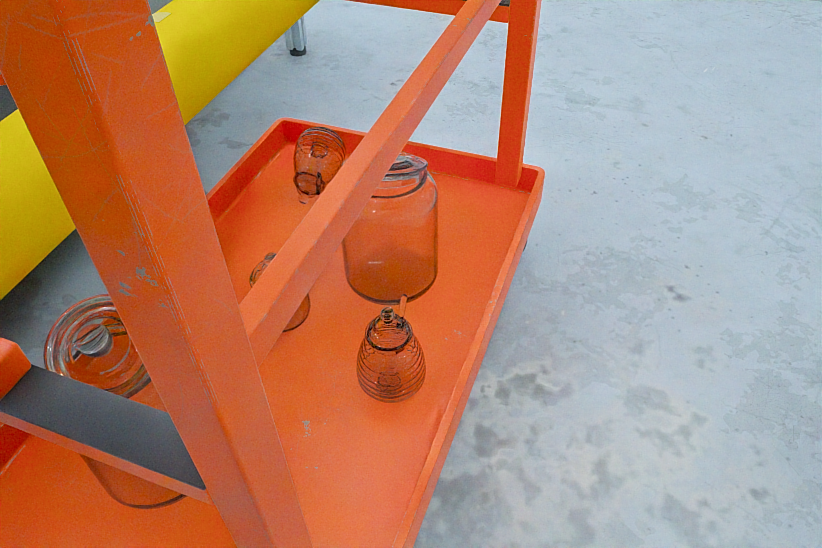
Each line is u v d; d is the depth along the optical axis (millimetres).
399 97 564
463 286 1089
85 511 820
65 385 490
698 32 2038
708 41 1994
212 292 311
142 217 251
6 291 530
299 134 1367
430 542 924
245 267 1128
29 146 539
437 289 1085
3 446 855
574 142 1616
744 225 1390
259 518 434
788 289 1257
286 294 411
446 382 954
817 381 1105
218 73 725
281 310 410
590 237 1370
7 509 822
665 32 2039
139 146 240
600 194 1470
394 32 2058
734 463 1001
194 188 278
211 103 1772
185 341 303
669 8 2165
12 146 533
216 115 1729
